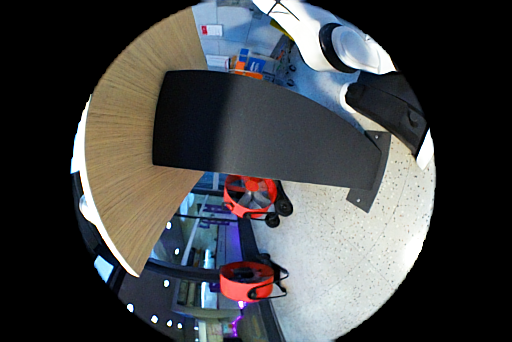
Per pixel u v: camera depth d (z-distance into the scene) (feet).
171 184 0.988
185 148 0.656
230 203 3.645
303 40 0.443
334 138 0.854
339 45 0.275
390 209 0.927
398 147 0.829
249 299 2.299
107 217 0.225
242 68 3.836
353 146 0.935
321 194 2.605
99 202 0.187
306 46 0.483
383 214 1.037
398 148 0.831
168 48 0.309
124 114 0.277
